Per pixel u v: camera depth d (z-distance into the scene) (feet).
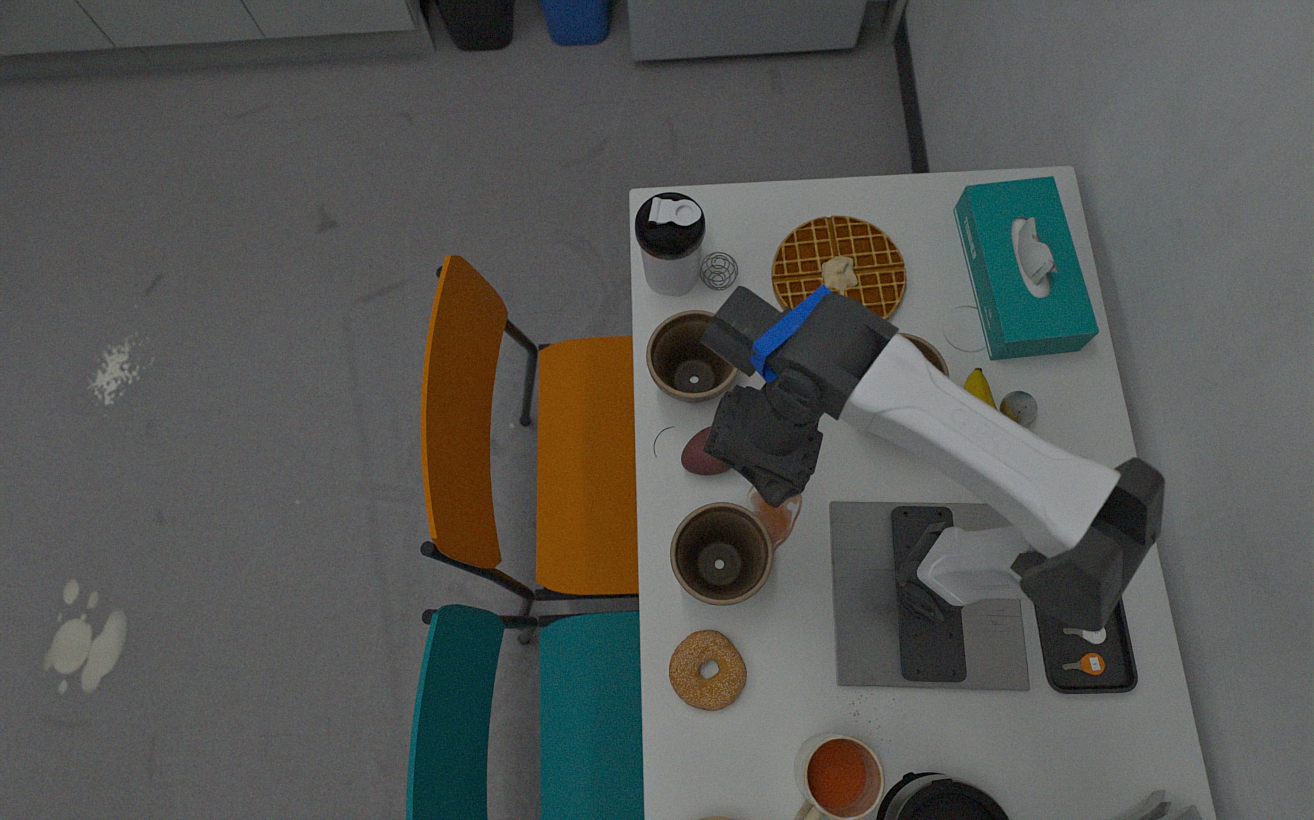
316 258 6.844
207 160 7.204
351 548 6.076
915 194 3.982
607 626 4.387
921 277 3.846
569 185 6.929
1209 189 3.105
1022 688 3.228
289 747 5.671
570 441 4.736
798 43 6.953
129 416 6.496
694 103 7.114
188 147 7.257
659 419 3.701
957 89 5.724
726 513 3.292
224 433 6.409
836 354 2.094
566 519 4.591
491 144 7.097
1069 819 3.126
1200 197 3.159
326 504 6.189
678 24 6.728
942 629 3.280
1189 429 3.286
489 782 5.534
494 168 7.021
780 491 2.796
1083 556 1.891
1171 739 3.192
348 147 7.167
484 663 3.700
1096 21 3.861
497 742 5.609
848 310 2.131
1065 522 1.928
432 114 7.226
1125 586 2.102
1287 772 2.824
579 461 4.700
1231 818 3.128
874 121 6.961
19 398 6.596
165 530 6.194
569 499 4.630
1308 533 2.685
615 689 4.308
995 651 3.275
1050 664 3.290
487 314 4.168
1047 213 3.694
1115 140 3.740
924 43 6.402
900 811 2.939
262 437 6.382
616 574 4.472
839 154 6.881
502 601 5.898
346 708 5.730
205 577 6.068
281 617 5.948
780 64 7.191
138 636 5.961
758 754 3.254
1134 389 3.669
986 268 3.631
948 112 5.925
